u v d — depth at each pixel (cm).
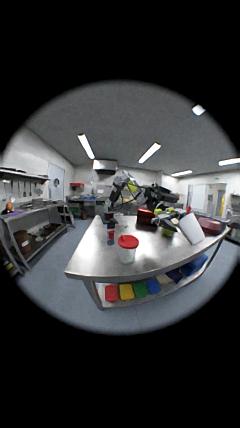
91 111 64.8
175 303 34.5
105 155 241.0
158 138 126.5
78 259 22.6
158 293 42.6
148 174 365.4
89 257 24.8
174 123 71.8
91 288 23.9
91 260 23.5
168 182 387.9
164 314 26.4
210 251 96.4
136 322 23.7
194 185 278.0
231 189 109.7
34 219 118.0
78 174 321.8
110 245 34.1
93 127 104.5
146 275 19.9
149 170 362.0
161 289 46.2
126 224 62.2
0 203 37.8
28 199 100.2
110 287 48.2
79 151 197.3
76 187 332.1
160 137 121.4
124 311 36.0
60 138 115.5
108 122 94.5
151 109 57.8
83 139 131.2
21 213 53.1
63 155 202.1
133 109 63.5
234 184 95.4
